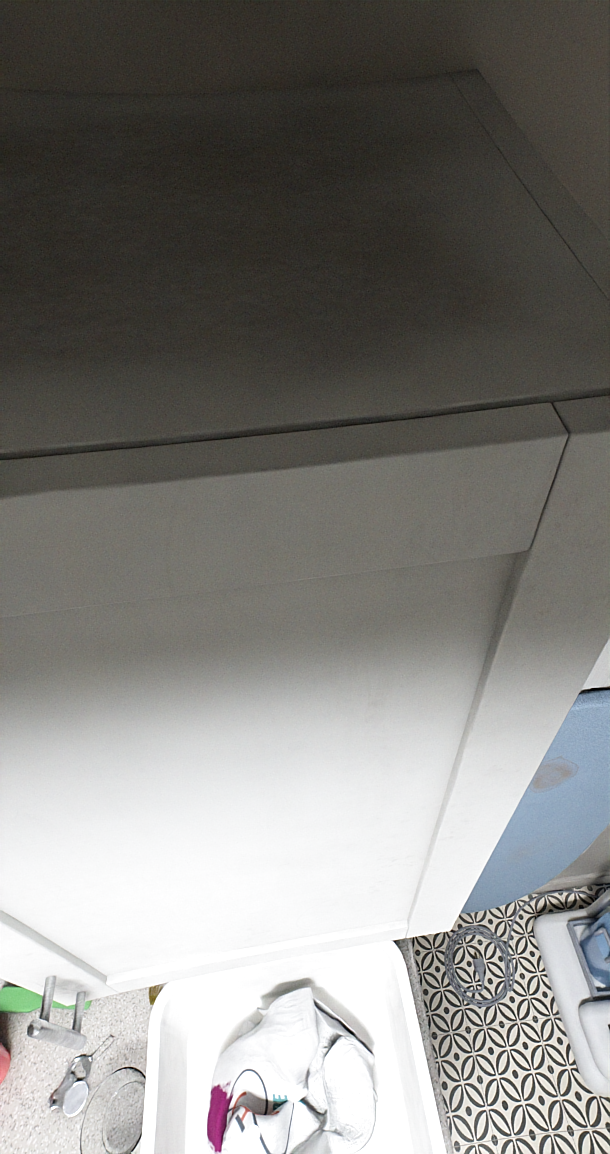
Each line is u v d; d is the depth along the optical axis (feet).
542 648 1.047
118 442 0.702
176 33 1.276
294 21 1.285
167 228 0.993
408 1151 3.534
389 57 1.340
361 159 1.136
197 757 1.220
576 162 1.534
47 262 0.930
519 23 1.347
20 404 0.739
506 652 1.040
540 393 0.738
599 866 6.692
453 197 1.045
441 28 1.327
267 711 1.128
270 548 0.772
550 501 0.782
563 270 0.901
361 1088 3.621
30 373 0.774
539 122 1.463
